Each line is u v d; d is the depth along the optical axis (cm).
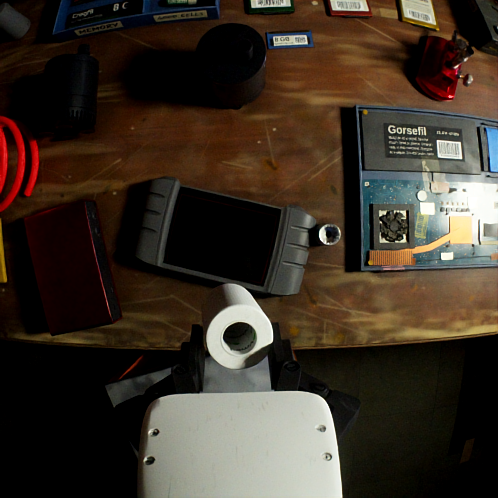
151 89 56.6
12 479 128.1
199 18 55.0
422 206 54.7
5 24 48.8
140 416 21.7
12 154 57.8
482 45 51.9
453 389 133.0
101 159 57.4
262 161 56.7
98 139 57.3
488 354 131.4
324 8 55.0
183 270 54.2
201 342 27.0
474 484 135.1
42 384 137.8
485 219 54.6
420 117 53.6
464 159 53.7
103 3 55.6
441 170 53.9
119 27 55.1
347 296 57.4
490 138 53.2
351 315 57.5
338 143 56.2
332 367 133.8
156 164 57.2
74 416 138.0
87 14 55.1
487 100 54.9
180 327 58.4
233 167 56.9
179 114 56.7
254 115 56.4
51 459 139.8
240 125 56.5
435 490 135.6
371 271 57.1
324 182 56.6
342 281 57.3
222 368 75.7
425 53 53.2
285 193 56.9
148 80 56.5
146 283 58.2
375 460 135.3
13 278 58.9
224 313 25.7
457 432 133.6
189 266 54.1
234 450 17.5
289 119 56.3
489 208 54.5
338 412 21.8
